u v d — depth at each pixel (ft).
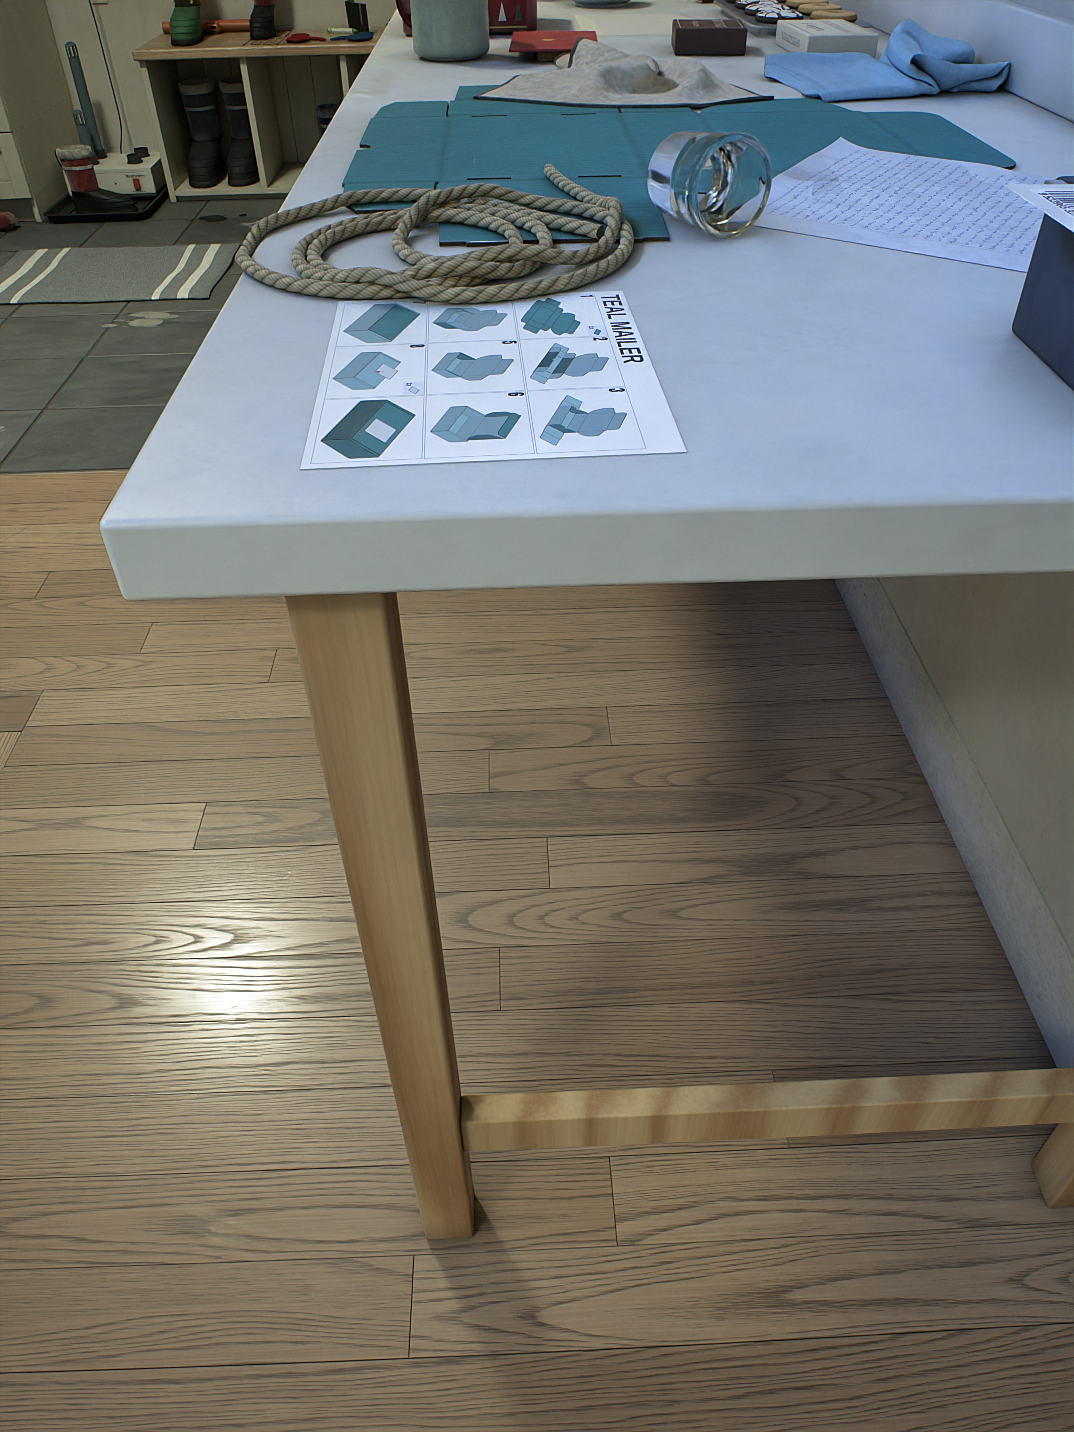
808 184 2.384
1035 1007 3.502
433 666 5.042
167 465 1.360
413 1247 2.961
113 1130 3.239
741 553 1.315
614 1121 2.593
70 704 4.851
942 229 2.137
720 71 3.647
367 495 1.291
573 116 3.012
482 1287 2.876
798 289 1.861
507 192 2.216
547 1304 2.840
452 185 2.414
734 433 1.413
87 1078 3.377
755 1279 2.883
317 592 1.331
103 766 4.522
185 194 11.631
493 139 2.787
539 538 1.288
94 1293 2.869
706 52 3.915
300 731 4.686
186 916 3.886
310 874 4.039
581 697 4.849
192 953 3.756
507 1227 3.001
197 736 4.667
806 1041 3.456
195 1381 2.701
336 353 1.645
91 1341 2.775
